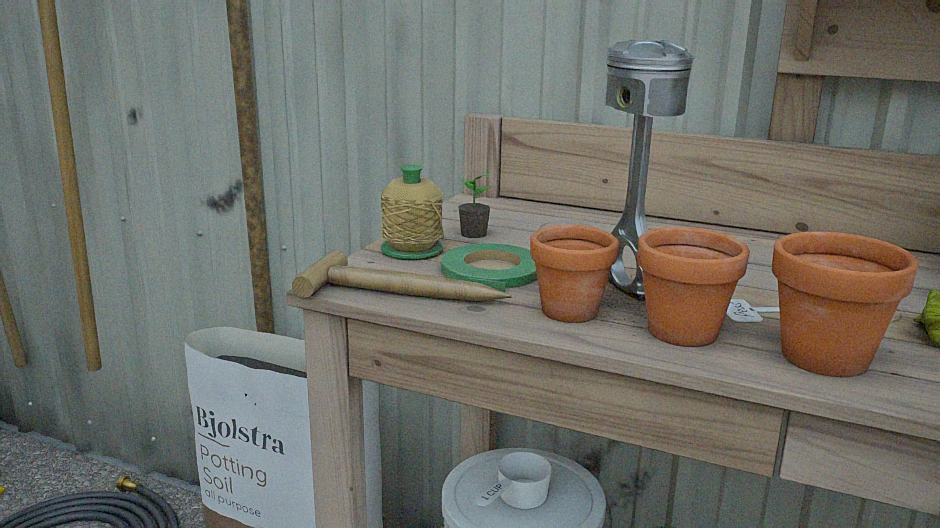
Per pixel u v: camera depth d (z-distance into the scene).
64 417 2.222
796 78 1.165
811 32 1.084
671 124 1.301
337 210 1.626
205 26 1.619
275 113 1.615
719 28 1.227
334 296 0.968
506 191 1.389
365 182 1.569
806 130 1.181
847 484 0.784
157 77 1.712
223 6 1.583
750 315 0.927
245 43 1.521
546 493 1.222
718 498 1.473
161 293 1.911
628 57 0.868
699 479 1.478
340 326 0.986
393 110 1.498
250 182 1.614
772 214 1.219
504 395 0.918
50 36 1.617
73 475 2.115
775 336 0.880
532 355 0.865
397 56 1.465
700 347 0.851
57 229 1.993
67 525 1.927
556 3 1.316
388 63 1.471
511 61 1.378
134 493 2.043
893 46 1.086
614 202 1.315
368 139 1.544
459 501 1.227
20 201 2.010
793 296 0.784
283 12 1.529
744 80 1.223
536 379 0.893
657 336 0.867
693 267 0.800
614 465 1.543
